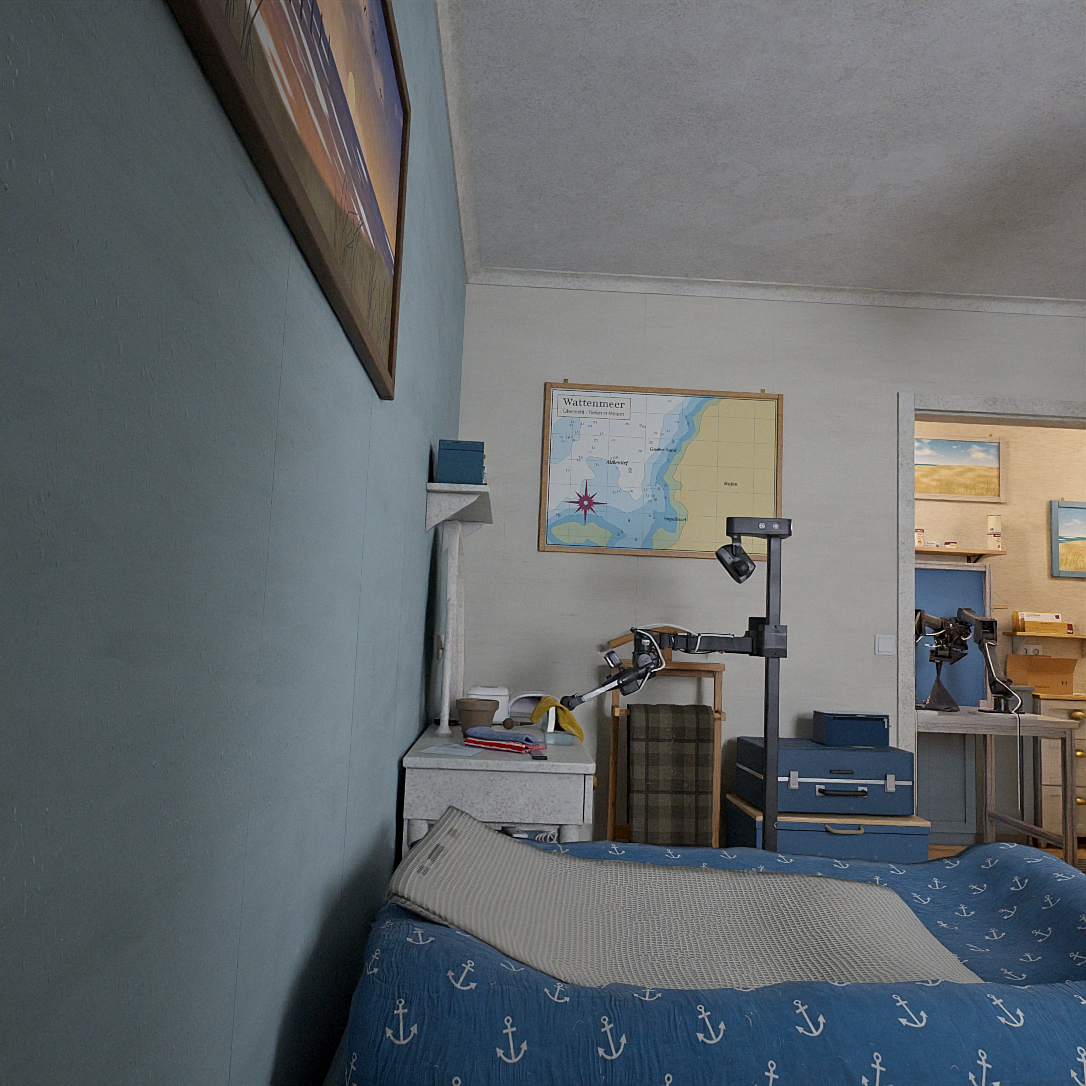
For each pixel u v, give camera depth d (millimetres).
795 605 3484
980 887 1596
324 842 1164
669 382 3555
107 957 523
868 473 3547
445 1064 853
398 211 1479
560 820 1941
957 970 1206
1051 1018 922
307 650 1013
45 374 425
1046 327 3636
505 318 3556
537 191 2902
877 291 3578
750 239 3184
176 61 564
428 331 2185
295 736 973
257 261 755
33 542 421
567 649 3434
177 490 599
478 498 2414
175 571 602
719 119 2457
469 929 1073
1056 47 2107
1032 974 1288
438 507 2326
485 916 1199
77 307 453
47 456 430
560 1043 884
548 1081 860
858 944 1278
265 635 834
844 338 3600
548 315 3564
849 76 2247
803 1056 878
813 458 3545
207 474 656
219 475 683
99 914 510
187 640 630
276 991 940
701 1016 909
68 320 444
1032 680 4948
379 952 972
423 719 2535
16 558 407
